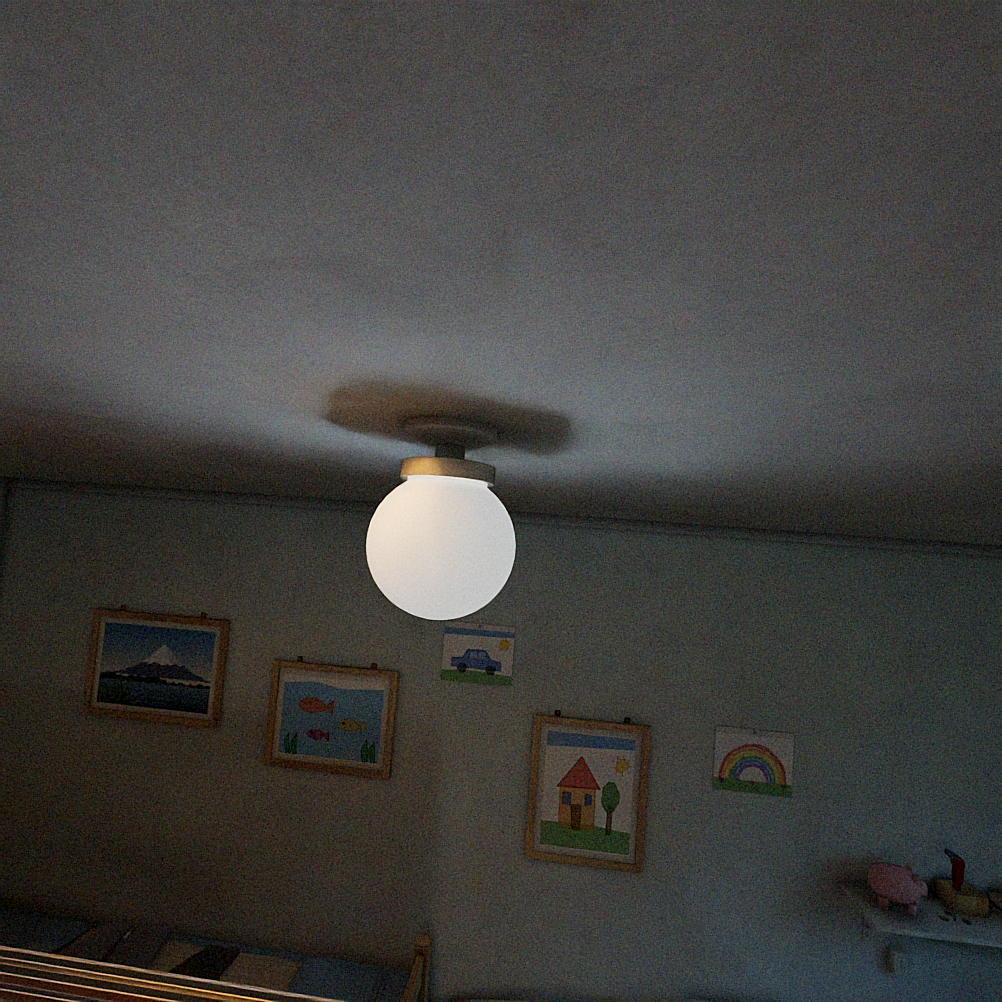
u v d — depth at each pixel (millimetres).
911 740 1882
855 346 276
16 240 230
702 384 356
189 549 2167
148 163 173
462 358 339
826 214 174
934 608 1899
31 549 2231
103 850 2128
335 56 129
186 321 310
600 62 125
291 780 2075
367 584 2091
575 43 121
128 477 1689
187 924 2080
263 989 820
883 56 119
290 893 2050
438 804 2018
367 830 2037
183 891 2089
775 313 246
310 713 2074
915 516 1100
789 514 1271
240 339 334
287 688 2088
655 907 1927
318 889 2041
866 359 292
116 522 2203
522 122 145
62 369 437
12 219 213
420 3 115
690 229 187
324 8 117
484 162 162
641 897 1933
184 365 400
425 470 506
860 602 1923
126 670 2153
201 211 198
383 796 2039
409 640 2064
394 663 2064
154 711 2133
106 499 2213
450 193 177
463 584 486
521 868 1977
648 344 294
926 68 121
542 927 1959
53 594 2210
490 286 240
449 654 2042
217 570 2151
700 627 1968
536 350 316
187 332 329
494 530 500
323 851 2048
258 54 130
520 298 250
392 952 2003
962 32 112
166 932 1973
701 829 1928
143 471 1412
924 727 1880
